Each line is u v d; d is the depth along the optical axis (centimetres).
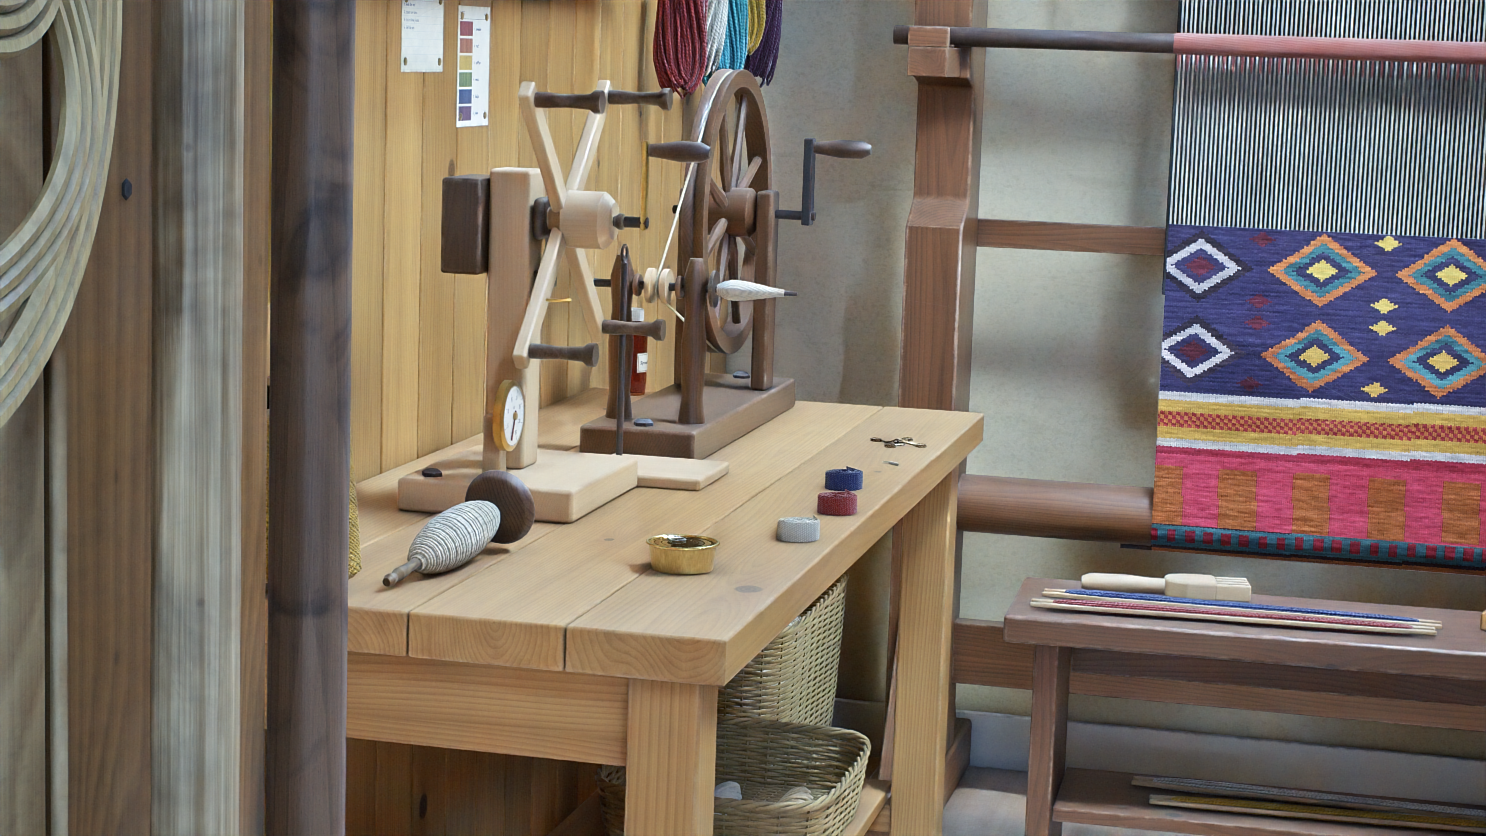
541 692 219.2
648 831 216.5
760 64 415.9
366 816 287.6
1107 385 422.6
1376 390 381.5
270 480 88.6
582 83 347.8
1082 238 403.5
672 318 401.5
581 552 243.7
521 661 214.3
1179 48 376.4
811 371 434.7
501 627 214.4
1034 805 360.9
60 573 82.2
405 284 288.4
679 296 300.6
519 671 219.5
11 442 78.7
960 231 391.1
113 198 83.6
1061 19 416.8
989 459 429.1
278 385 87.7
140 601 87.4
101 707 85.2
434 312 298.1
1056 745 365.2
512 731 220.3
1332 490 385.0
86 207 70.7
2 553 78.6
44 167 80.2
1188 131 383.4
